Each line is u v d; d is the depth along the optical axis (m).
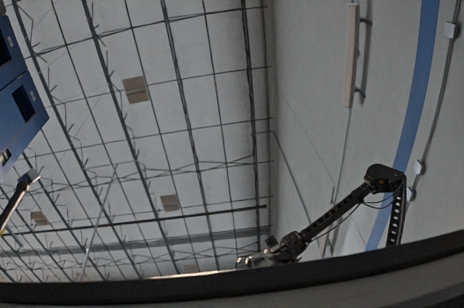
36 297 0.313
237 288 0.290
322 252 5.051
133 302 0.303
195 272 13.586
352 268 0.282
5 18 1.121
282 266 0.301
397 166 2.610
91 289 0.314
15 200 0.537
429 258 0.269
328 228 4.621
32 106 1.360
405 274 0.270
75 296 0.309
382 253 0.287
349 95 3.147
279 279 0.290
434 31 1.645
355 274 0.277
